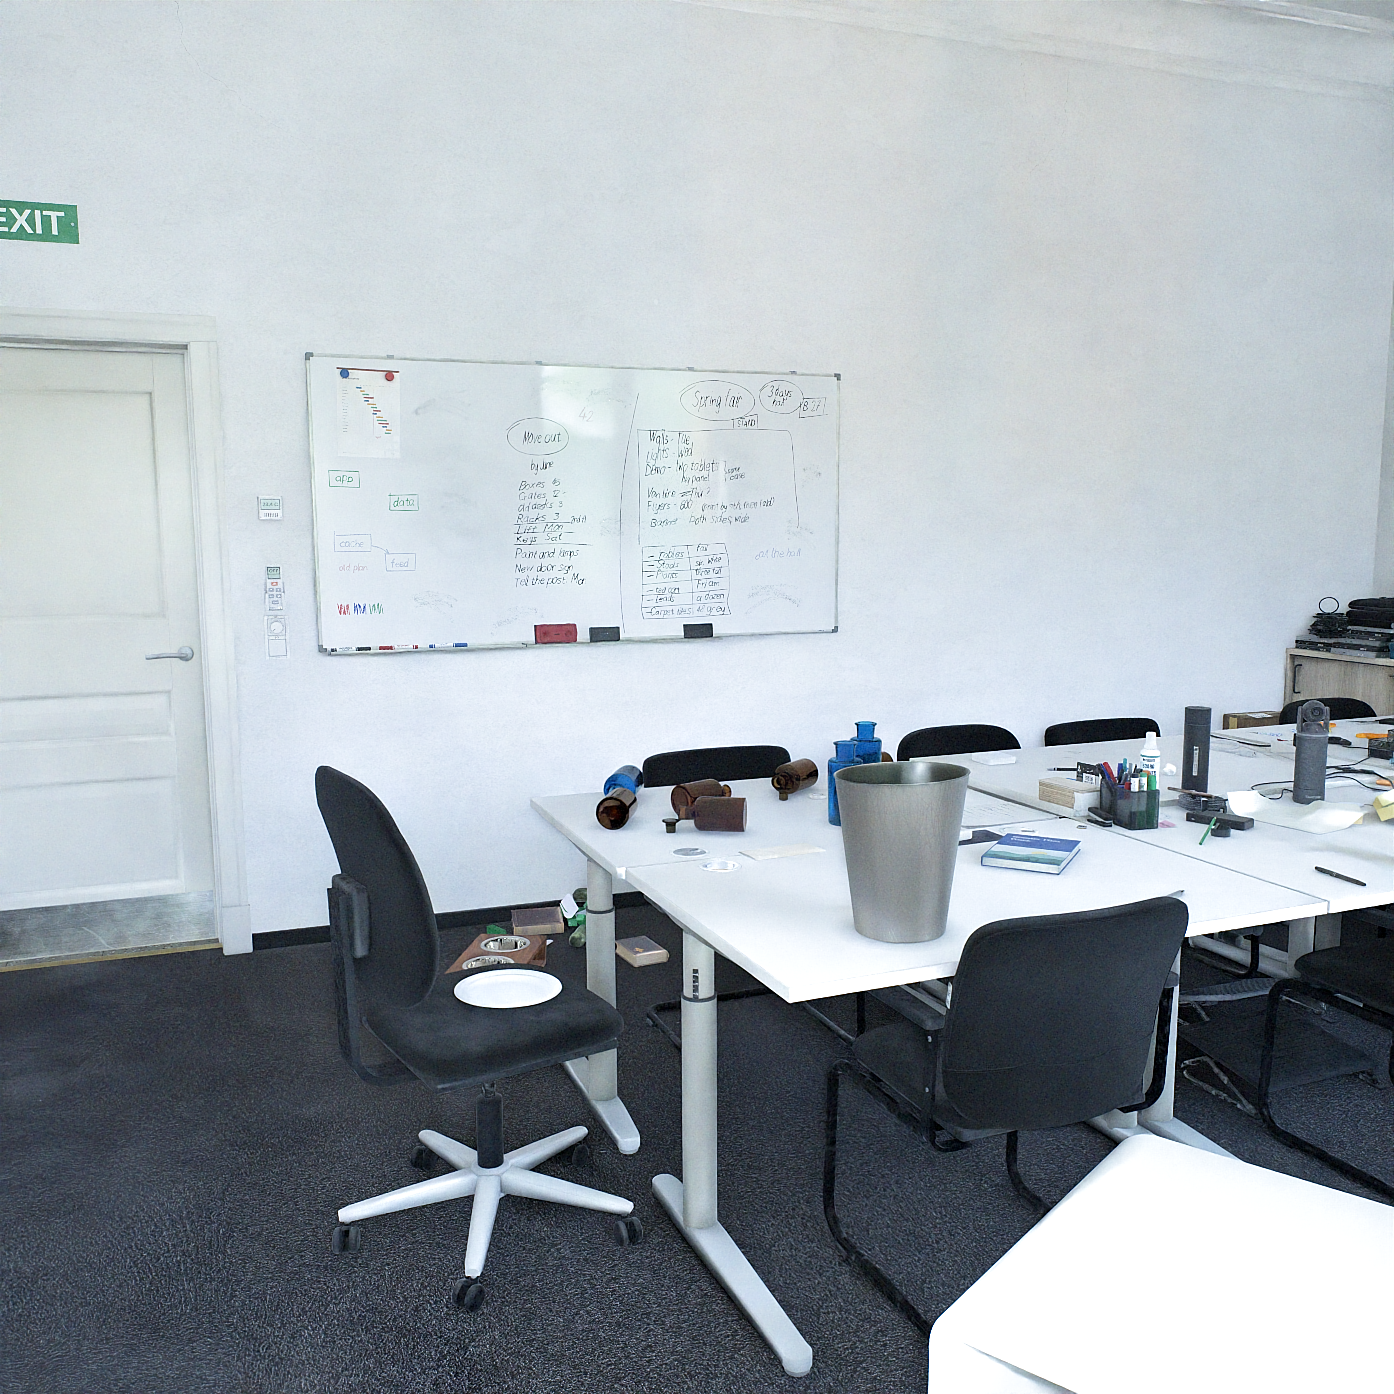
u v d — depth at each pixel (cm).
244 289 422.5
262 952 448.2
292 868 452.0
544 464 463.1
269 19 414.9
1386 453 602.2
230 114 414.4
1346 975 290.8
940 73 500.3
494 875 478.3
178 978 422.9
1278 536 589.2
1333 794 353.1
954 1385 104.4
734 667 501.8
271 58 416.6
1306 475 590.4
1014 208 519.4
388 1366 227.5
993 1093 224.2
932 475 521.8
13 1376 225.3
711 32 466.4
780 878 273.2
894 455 514.6
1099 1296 100.9
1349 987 288.6
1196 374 561.5
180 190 412.2
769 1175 293.4
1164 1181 118.4
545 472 463.6
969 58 503.8
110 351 424.7
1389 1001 279.6
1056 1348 94.9
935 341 514.5
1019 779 367.7
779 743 512.9
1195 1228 110.5
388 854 233.0
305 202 425.7
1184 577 573.3
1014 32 508.1
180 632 443.3
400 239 437.7
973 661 540.0
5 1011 394.9
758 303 486.1
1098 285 538.0
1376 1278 103.1
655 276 470.7
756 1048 364.3
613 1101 320.2
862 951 226.5
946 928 239.1
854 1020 384.4
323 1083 342.9
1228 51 542.7
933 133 502.5
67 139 399.3
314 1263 259.4
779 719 511.6
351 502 441.2
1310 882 267.5
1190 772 345.0
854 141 491.3
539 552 466.6
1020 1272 104.2
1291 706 467.8
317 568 439.6
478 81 440.1
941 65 500.0
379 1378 224.3
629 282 467.6
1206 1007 393.3
